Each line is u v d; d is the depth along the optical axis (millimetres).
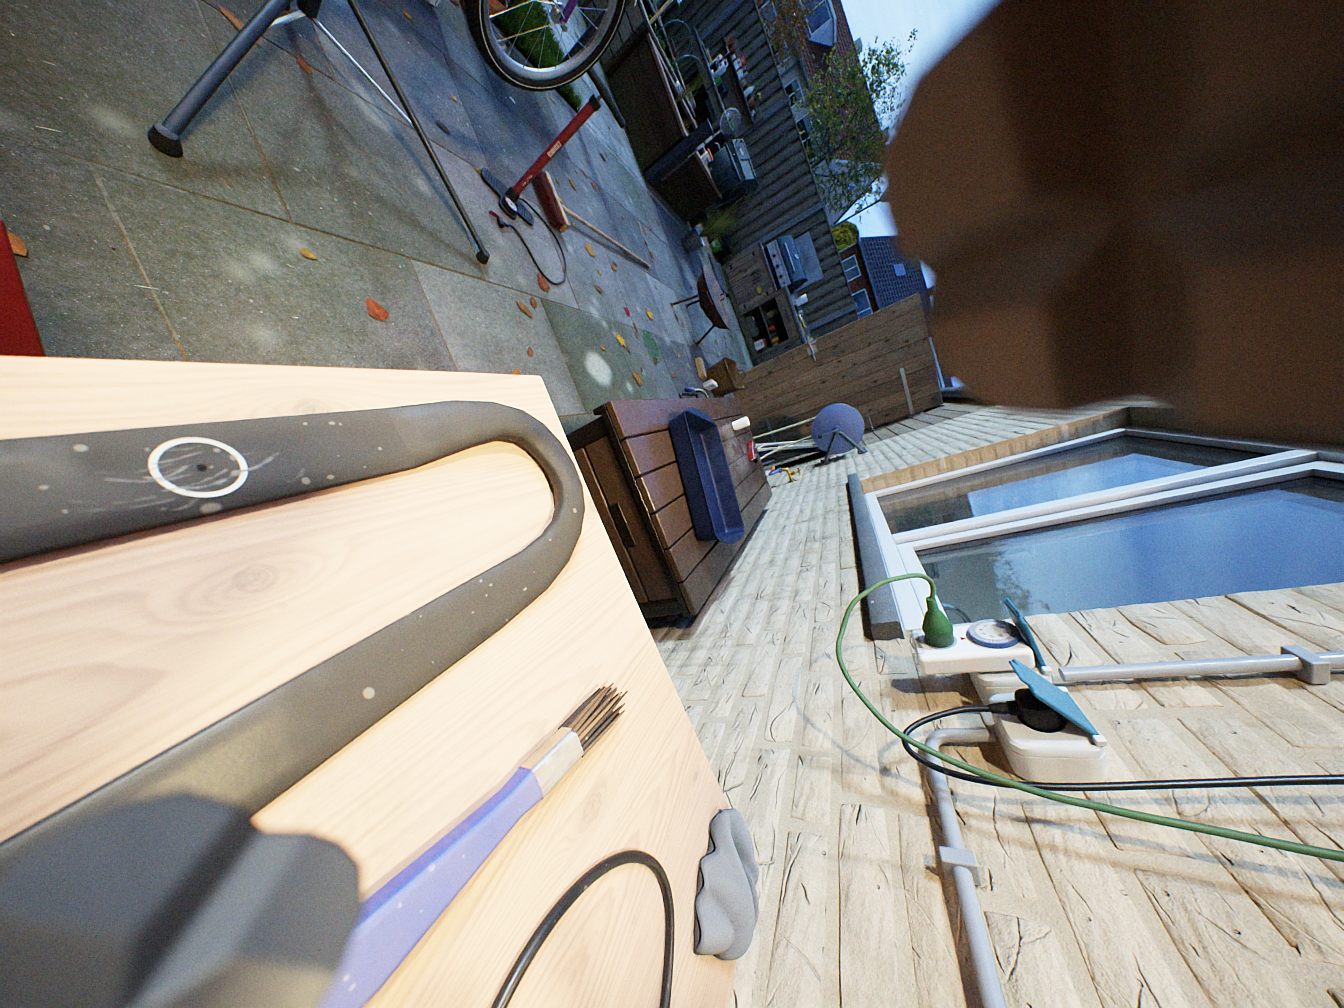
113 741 85
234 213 712
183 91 672
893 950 276
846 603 822
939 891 301
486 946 144
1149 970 215
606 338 2002
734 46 5002
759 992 283
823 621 795
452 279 1189
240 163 737
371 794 128
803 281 5438
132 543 96
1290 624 377
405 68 1207
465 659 173
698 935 249
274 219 775
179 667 98
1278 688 329
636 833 236
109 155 568
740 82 5029
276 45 848
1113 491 948
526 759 183
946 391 3549
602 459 905
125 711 88
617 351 2074
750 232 5828
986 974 230
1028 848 304
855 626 727
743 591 1106
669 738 294
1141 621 467
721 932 253
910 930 285
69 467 87
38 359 88
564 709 215
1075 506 982
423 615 159
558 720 209
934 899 297
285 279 772
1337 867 218
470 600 179
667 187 3829
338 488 145
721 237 5668
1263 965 198
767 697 636
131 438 98
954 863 295
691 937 252
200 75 701
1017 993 231
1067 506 991
